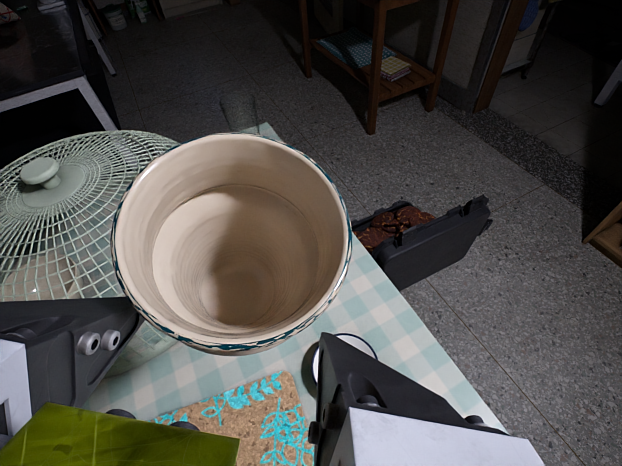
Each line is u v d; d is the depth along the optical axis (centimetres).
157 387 42.8
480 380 108.8
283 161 13.0
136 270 10.4
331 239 12.6
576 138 178.2
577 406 102.0
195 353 45.2
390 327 45.5
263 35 290.3
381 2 138.6
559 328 117.1
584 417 100.1
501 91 210.7
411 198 160.1
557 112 193.3
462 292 128.4
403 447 6.5
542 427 99.4
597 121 185.8
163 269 13.7
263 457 36.9
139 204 11.1
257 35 291.2
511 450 7.0
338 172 175.1
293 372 42.8
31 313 8.8
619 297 122.4
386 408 7.8
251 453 37.2
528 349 113.6
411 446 6.5
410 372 41.7
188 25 318.1
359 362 10.7
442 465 6.3
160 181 11.7
